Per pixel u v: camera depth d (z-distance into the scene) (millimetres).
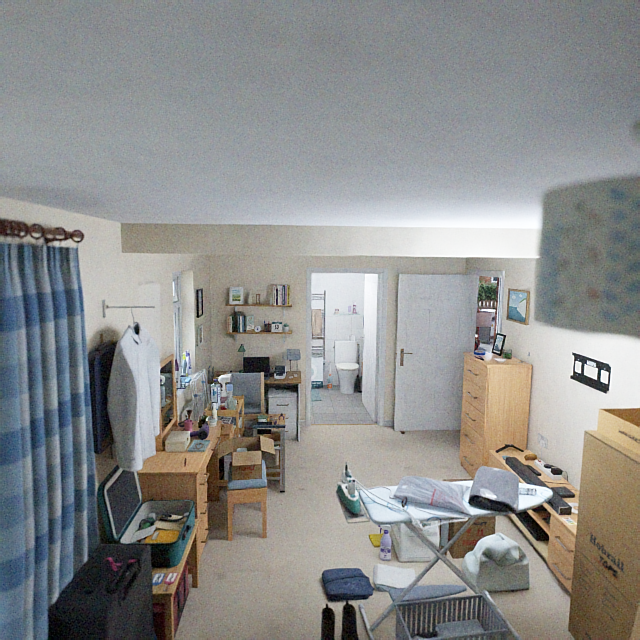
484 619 2628
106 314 2585
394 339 5926
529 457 3902
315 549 3438
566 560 2967
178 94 614
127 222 2749
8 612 1563
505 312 4742
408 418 5836
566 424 3670
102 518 2540
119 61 514
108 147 910
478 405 4362
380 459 5015
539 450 4074
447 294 5682
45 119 731
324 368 7967
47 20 427
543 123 726
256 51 486
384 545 3302
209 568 3214
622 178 617
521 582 3022
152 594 2291
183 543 2650
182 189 1442
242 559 3314
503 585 3010
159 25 434
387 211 2012
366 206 1838
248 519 3827
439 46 471
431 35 448
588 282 661
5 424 1500
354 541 3541
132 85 584
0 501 1516
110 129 783
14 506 1542
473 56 493
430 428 5877
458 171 1115
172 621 2396
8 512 1530
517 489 2675
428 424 5868
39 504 1675
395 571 3148
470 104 642
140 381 2604
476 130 768
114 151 943
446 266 5843
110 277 2639
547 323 735
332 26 433
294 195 1549
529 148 885
